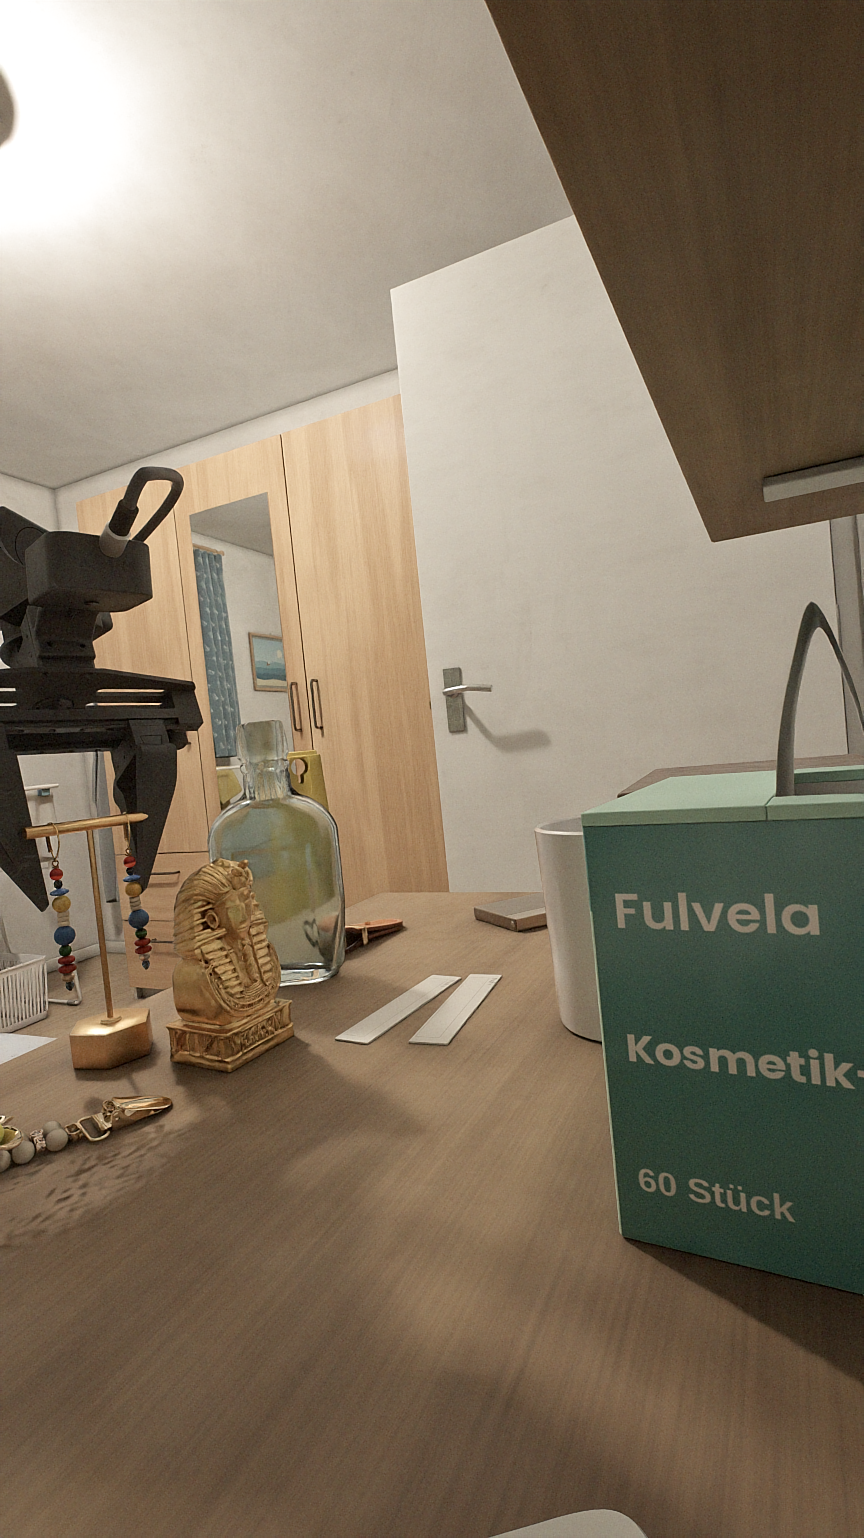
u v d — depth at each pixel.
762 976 0.182
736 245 0.131
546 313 1.599
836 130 0.107
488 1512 0.136
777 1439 0.144
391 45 1.592
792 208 0.122
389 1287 0.195
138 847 0.398
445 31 1.573
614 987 0.200
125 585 0.342
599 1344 0.170
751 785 0.231
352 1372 0.169
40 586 0.335
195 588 2.707
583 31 0.088
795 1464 0.139
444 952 0.505
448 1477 0.143
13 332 2.464
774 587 1.447
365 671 2.426
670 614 1.534
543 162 1.959
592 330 1.561
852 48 0.094
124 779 0.430
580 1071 0.308
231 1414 0.161
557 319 1.590
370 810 2.455
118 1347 0.183
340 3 1.492
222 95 1.671
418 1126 0.276
